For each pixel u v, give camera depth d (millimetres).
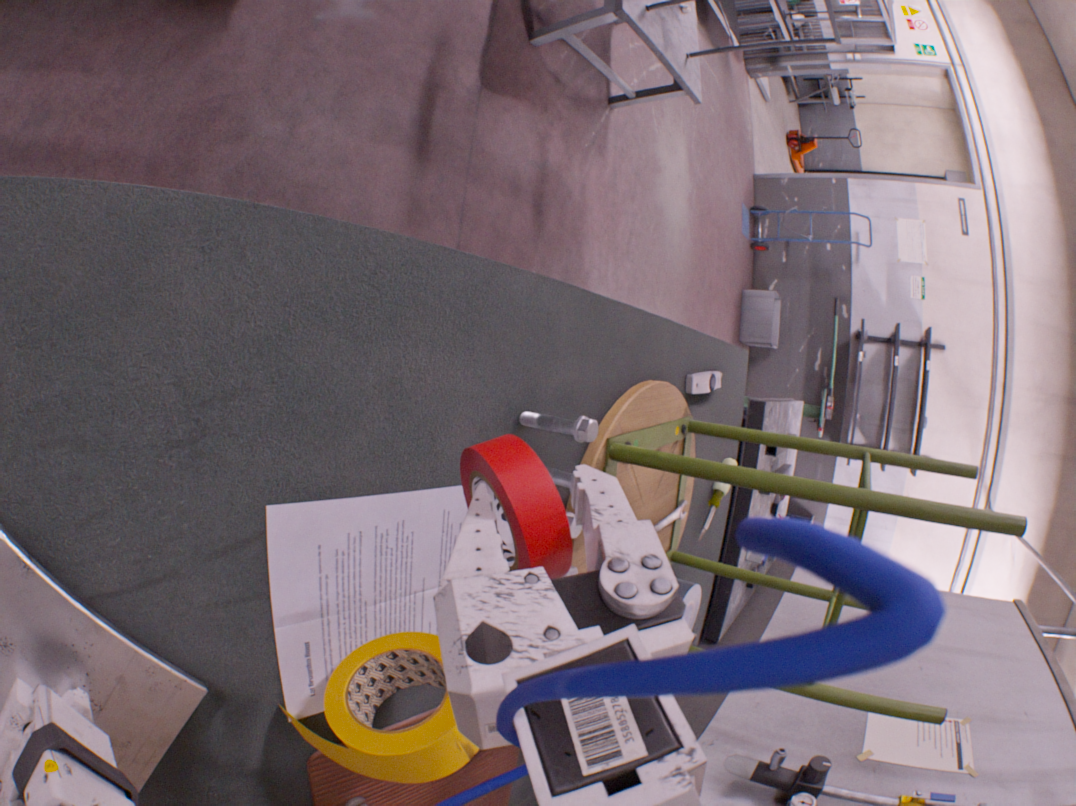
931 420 3110
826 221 3644
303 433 260
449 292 334
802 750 654
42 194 114
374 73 1053
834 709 762
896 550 3283
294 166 957
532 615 117
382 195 1173
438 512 352
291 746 255
